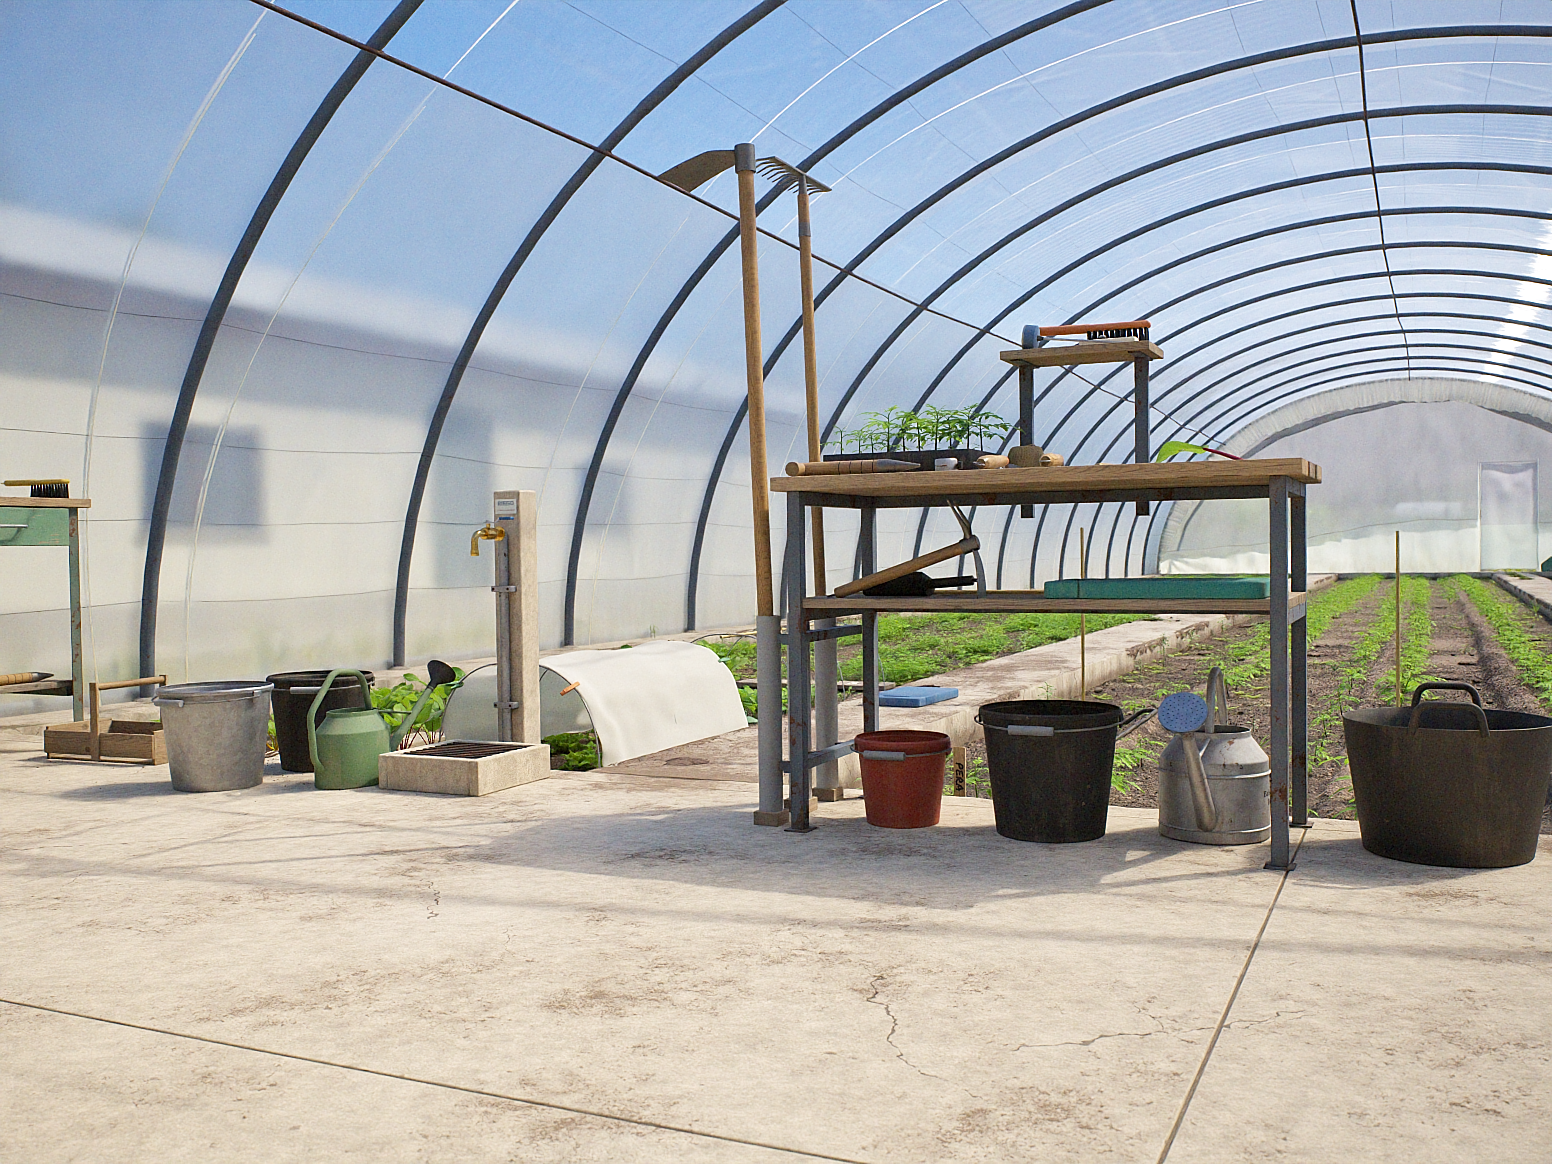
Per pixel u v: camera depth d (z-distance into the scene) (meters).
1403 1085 1.560
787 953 2.115
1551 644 9.389
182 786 3.639
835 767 3.389
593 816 3.231
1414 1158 1.374
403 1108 1.540
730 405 9.818
